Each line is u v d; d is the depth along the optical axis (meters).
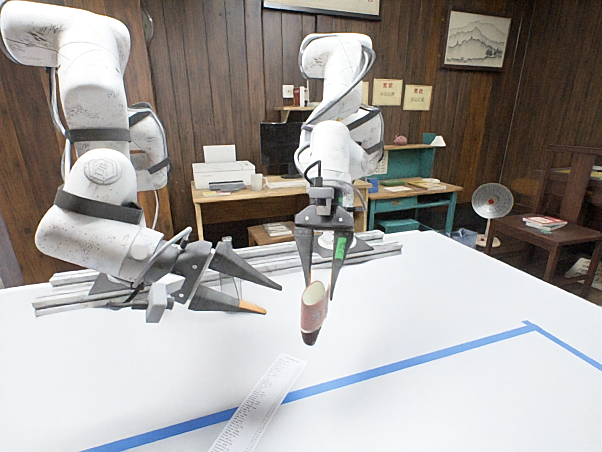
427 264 1.000
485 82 3.095
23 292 0.852
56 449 0.448
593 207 2.761
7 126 1.775
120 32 0.591
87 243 0.387
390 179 3.000
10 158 1.822
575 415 0.494
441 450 0.443
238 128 2.439
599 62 2.607
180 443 0.455
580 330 0.689
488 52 2.957
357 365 0.596
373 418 0.491
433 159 2.914
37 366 0.598
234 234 2.663
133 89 1.924
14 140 1.804
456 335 0.676
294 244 1.057
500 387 0.546
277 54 2.374
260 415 0.496
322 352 0.629
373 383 0.555
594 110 2.676
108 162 0.407
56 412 0.504
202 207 2.353
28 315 0.752
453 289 0.855
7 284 2.043
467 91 3.054
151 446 0.451
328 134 0.563
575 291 2.244
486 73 3.067
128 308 0.778
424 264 1.000
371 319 0.731
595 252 2.061
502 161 3.492
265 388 0.546
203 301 0.474
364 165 0.639
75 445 0.453
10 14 0.435
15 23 0.437
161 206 2.182
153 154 0.769
